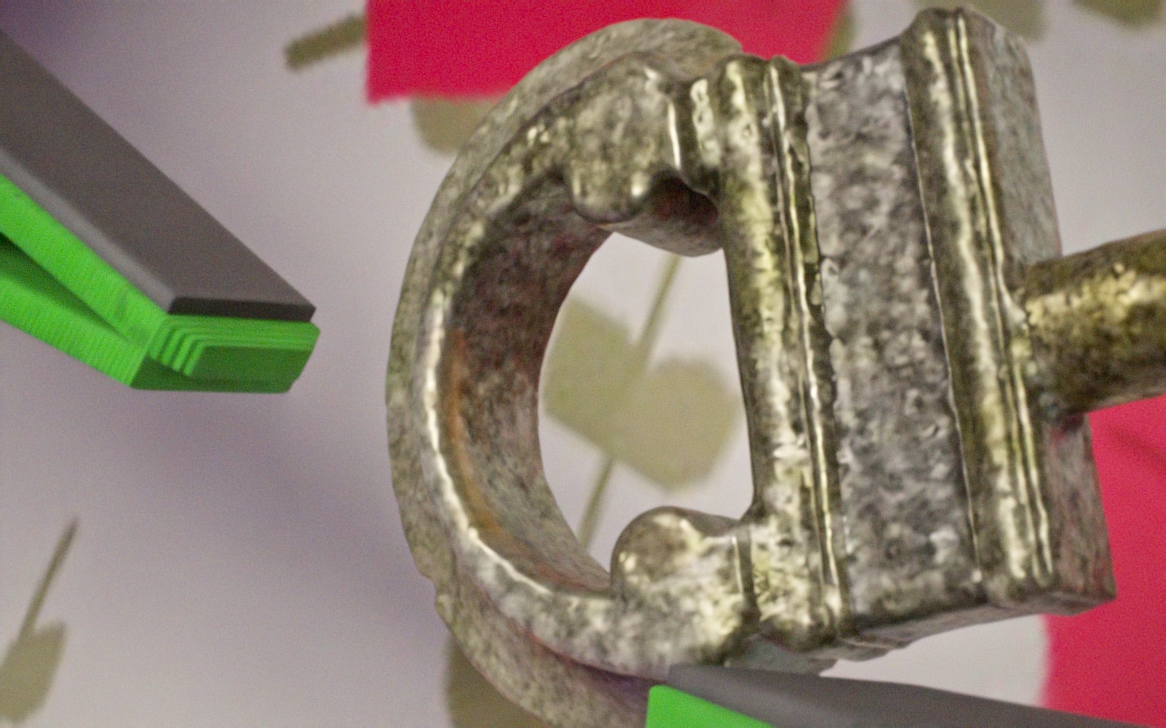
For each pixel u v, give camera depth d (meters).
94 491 0.306
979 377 0.106
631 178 0.116
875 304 0.111
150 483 0.299
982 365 0.106
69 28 0.317
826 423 0.111
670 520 0.112
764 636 0.111
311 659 0.279
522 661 0.123
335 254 0.283
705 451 0.247
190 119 0.301
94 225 0.129
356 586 0.276
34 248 0.130
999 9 0.230
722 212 0.115
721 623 0.110
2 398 0.319
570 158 0.118
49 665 0.308
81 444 0.308
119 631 0.300
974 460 0.107
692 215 0.119
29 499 0.314
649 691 0.117
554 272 0.125
